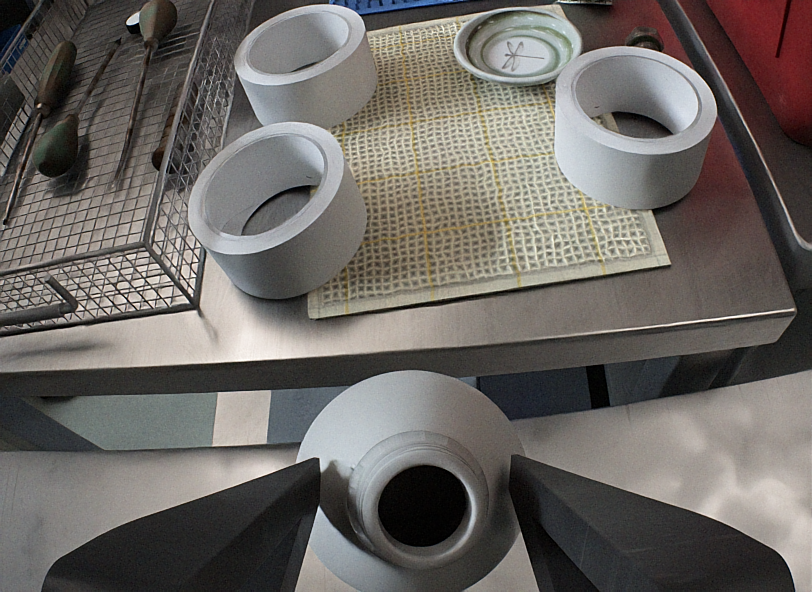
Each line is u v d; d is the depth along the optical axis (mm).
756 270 323
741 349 448
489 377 1043
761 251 329
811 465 338
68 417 1402
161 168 345
